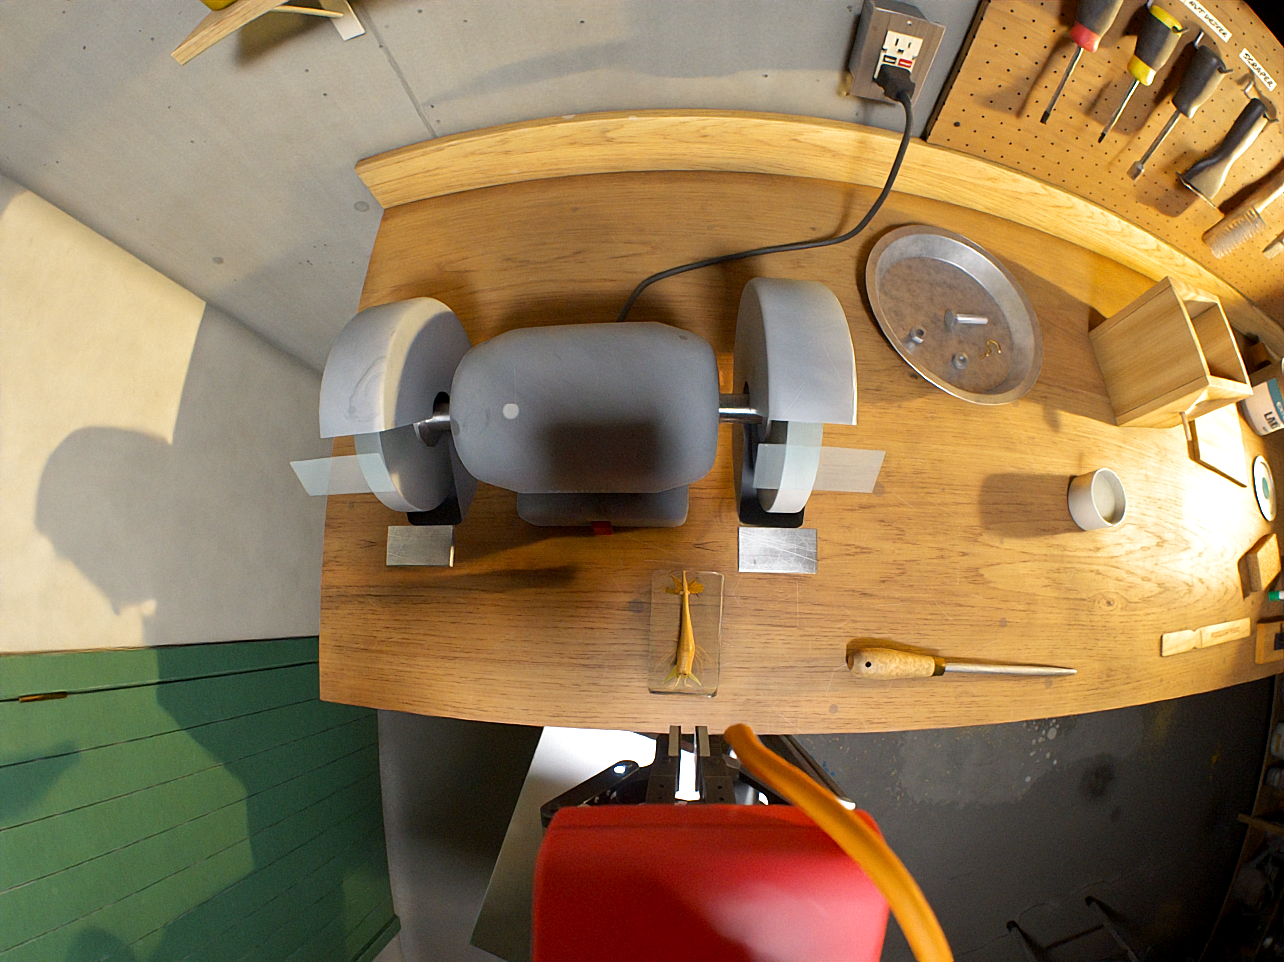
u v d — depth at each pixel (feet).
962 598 1.446
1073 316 1.413
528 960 1.891
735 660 1.525
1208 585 1.264
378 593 1.670
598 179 1.669
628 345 0.995
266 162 1.363
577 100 1.328
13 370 1.075
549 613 1.597
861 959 0.224
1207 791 3.420
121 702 1.887
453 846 4.598
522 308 1.666
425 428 1.216
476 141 1.452
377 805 4.567
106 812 1.646
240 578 2.917
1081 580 1.382
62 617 1.533
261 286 2.267
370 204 1.800
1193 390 0.907
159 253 1.681
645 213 1.637
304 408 3.473
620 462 1.064
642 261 1.626
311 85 1.044
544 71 1.182
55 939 1.023
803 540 1.198
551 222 1.678
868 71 0.914
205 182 1.341
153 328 1.915
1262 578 1.108
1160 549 1.324
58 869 1.219
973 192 1.384
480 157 1.543
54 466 1.437
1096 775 3.813
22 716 1.228
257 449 3.003
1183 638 1.272
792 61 1.055
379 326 0.961
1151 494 1.339
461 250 1.715
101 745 1.706
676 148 1.508
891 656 1.390
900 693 1.457
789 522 1.325
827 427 1.526
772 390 0.856
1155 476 1.337
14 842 1.001
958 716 1.426
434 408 1.205
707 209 1.611
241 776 2.797
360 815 4.244
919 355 1.494
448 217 1.735
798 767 2.267
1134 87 0.416
